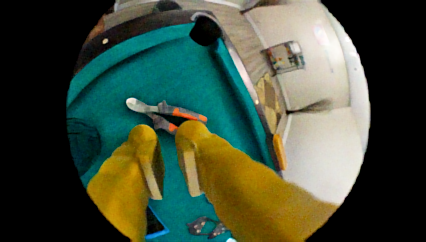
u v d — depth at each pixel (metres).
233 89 0.429
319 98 2.589
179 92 0.297
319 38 1.687
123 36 0.157
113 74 0.181
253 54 2.286
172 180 0.254
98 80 0.152
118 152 0.055
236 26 2.038
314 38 1.806
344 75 1.659
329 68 1.954
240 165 0.050
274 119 2.545
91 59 0.107
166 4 0.816
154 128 0.233
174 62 0.292
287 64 2.730
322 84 2.336
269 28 2.410
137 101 0.215
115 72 0.184
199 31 0.444
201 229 0.270
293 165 2.042
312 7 1.185
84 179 0.085
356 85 1.104
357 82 1.004
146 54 0.238
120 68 0.192
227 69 0.379
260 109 0.481
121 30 0.150
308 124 2.696
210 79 0.372
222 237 0.318
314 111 2.633
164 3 0.790
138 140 0.070
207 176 0.052
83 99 0.121
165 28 0.231
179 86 0.298
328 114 2.414
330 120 2.215
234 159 0.056
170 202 0.235
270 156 0.516
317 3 0.946
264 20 2.330
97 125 0.150
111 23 0.537
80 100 0.114
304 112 3.123
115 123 0.183
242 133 0.450
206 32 0.404
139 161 0.053
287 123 3.245
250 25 2.570
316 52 2.000
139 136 0.071
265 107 2.276
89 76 0.111
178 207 0.245
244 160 0.055
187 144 0.070
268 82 2.560
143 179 0.053
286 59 2.668
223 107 0.397
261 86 2.270
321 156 1.718
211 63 0.382
